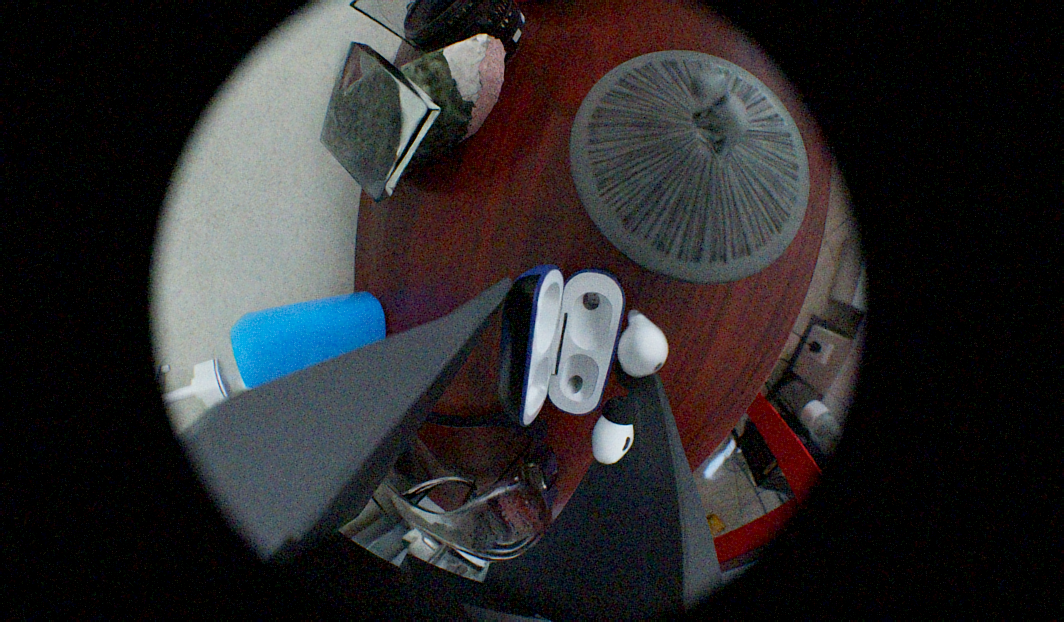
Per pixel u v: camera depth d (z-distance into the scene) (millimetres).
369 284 201
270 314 112
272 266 145
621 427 52
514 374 70
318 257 186
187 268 74
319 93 116
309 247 174
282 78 82
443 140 98
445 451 195
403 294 175
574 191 100
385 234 175
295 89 97
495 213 122
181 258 68
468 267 138
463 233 135
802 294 54
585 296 89
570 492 133
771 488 320
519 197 114
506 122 108
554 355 87
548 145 100
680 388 90
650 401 59
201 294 89
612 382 108
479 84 75
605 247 99
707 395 83
